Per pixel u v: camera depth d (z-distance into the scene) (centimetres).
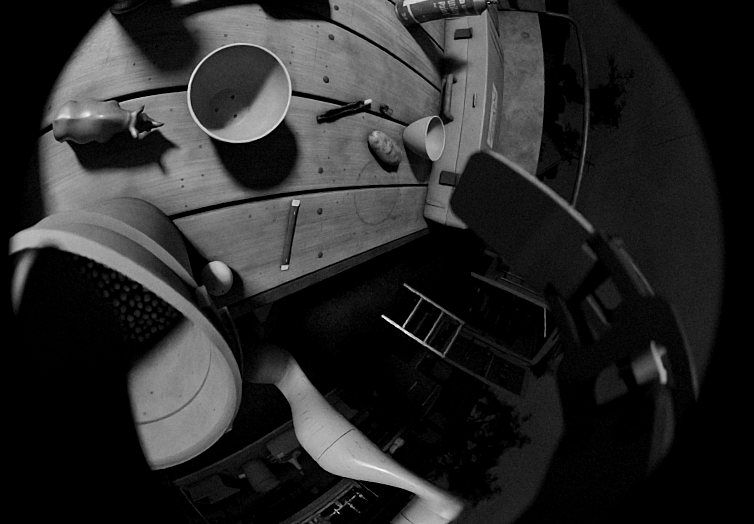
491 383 281.5
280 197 27.1
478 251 339.6
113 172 8.9
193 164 16.1
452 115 45.0
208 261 21.4
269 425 132.8
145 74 6.8
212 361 11.6
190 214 18.7
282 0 11.5
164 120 11.4
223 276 20.3
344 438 22.7
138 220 8.3
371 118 32.5
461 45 34.3
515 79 53.3
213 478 58.9
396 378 211.9
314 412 26.2
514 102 58.6
